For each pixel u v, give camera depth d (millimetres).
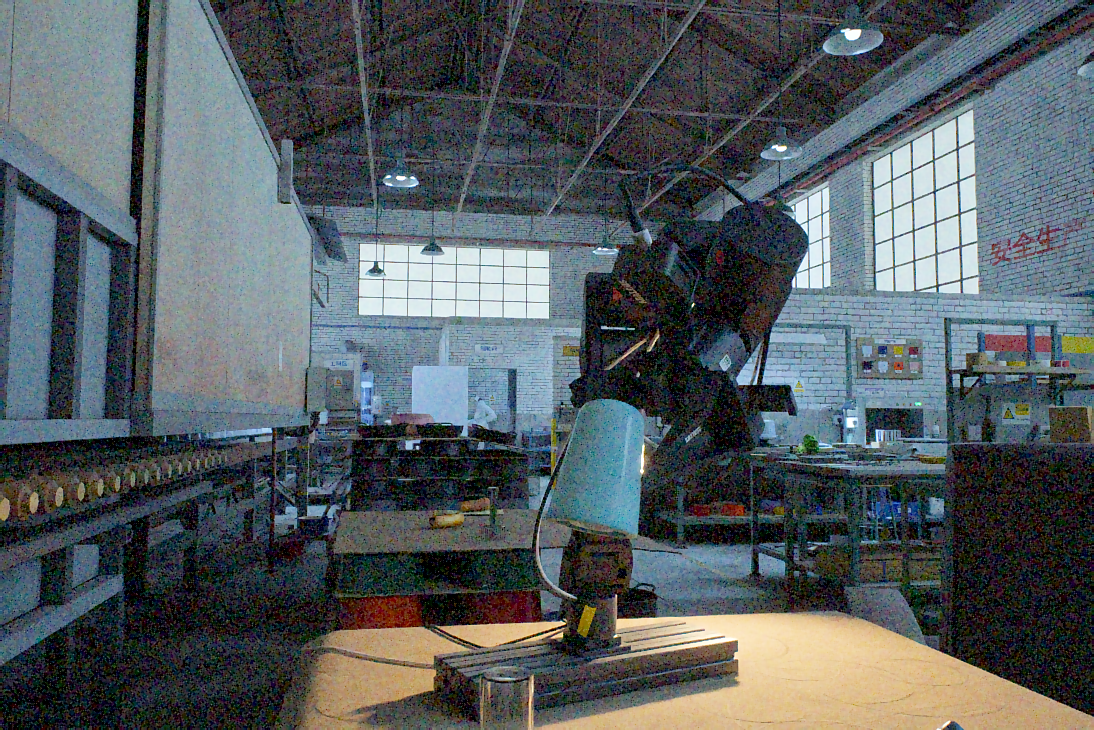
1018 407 5086
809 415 8050
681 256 541
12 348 2113
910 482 3598
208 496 2800
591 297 888
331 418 15942
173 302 3156
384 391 20012
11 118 2012
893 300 8290
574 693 931
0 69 1953
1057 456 1561
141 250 2903
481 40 13450
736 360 578
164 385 3054
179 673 3504
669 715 895
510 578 2625
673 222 664
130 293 2837
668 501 7748
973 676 1038
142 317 2889
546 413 16482
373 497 4043
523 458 4248
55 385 2344
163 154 2955
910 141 12411
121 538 1896
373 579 2550
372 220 20232
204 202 3626
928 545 5341
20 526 1892
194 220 3456
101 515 1852
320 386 7722
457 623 2719
